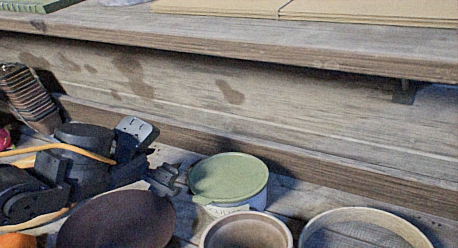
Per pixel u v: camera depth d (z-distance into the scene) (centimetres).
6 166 39.0
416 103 46.0
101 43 66.7
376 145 54.8
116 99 79.7
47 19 38.1
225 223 49.7
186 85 64.6
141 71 67.5
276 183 65.6
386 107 48.5
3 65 75.6
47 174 39.1
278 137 64.0
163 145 78.8
